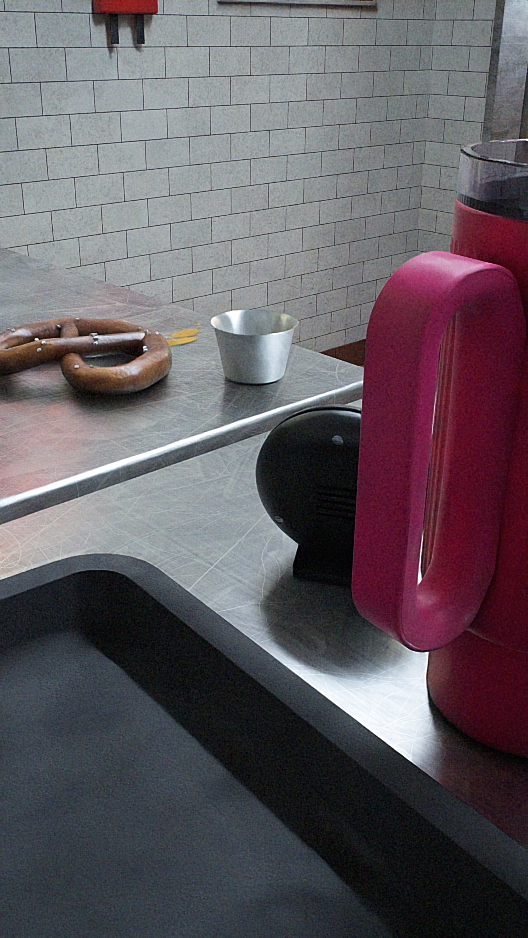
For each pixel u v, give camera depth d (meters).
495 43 3.037
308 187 3.047
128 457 0.579
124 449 0.589
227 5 2.616
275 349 0.684
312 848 0.300
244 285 2.995
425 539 0.346
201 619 0.368
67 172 2.449
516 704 0.331
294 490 0.441
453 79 3.200
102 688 0.372
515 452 0.289
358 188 3.206
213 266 2.884
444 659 0.351
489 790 0.328
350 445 0.417
